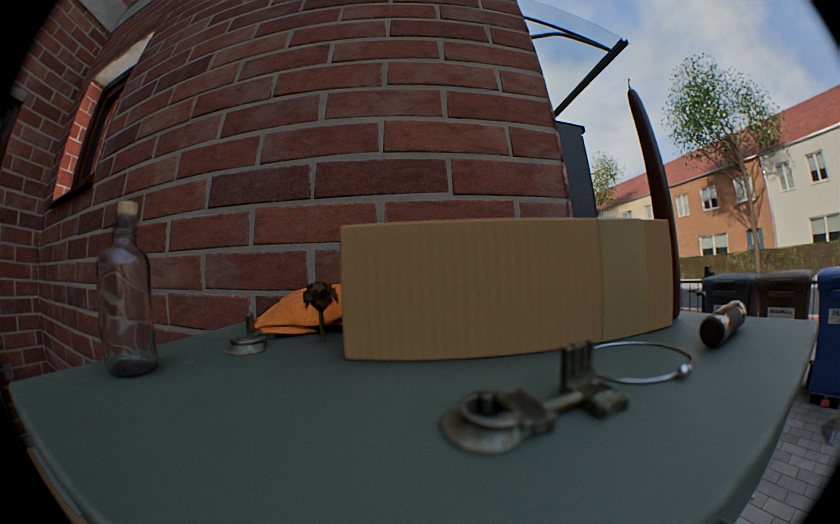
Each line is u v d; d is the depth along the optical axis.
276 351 0.170
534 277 0.162
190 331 0.384
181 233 0.393
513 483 0.050
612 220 0.163
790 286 0.605
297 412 0.088
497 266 0.163
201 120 0.412
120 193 0.368
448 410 0.093
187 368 0.108
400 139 0.455
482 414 0.089
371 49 0.466
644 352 0.123
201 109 0.411
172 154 0.400
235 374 0.116
